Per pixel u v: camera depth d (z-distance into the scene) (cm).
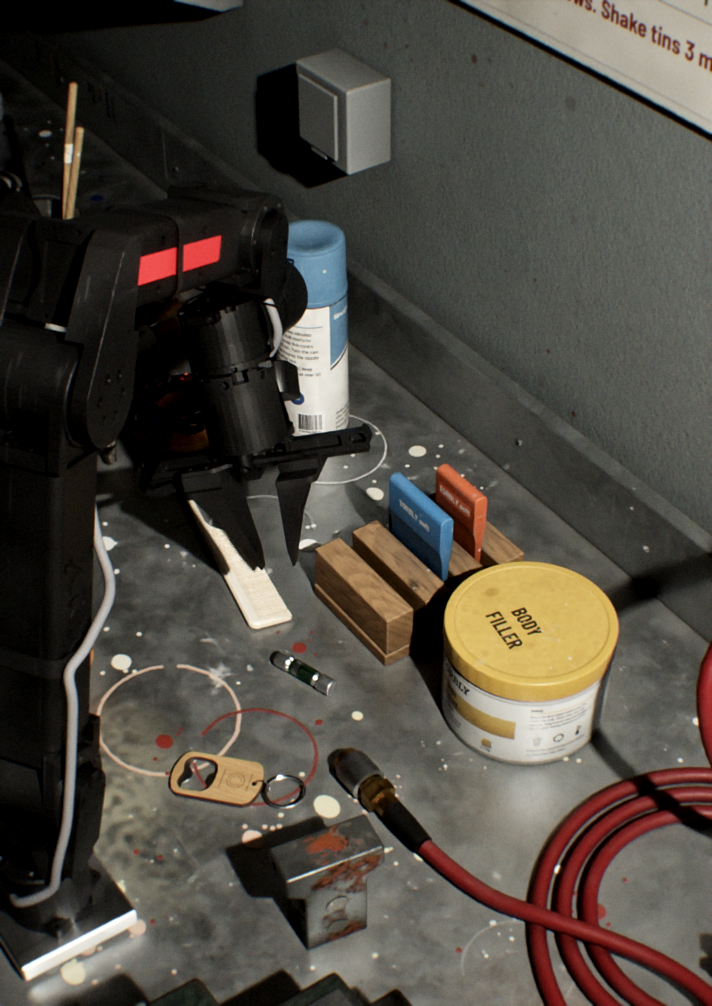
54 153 182.4
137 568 126.6
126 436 140.0
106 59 181.7
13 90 196.5
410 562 119.7
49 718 89.0
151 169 175.3
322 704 115.2
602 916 100.1
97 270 80.4
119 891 99.8
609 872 103.0
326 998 85.1
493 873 103.1
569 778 109.4
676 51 99.8
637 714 114.0
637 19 101.7
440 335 137.1
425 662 118.4
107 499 133.3
